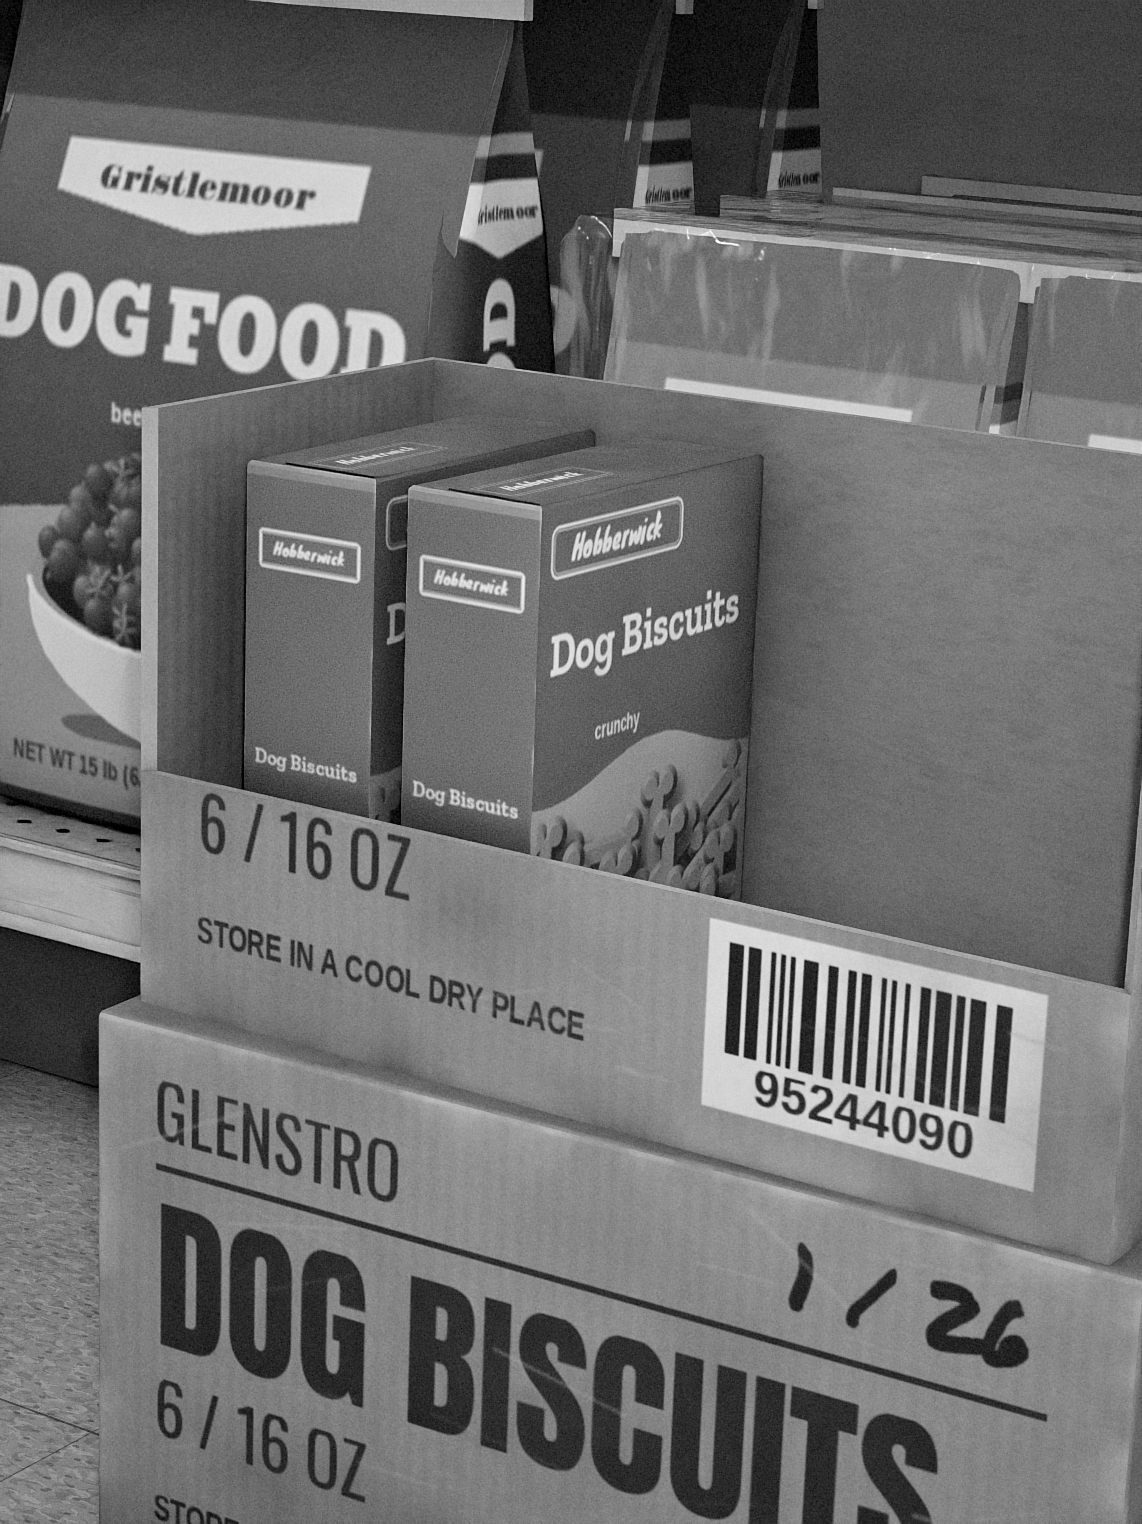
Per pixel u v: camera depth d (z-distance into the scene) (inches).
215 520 47.47
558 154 64.90
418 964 45.25
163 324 62.79
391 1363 46.28
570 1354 44.65
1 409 65.34
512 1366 45.20
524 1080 44.66
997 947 47.87
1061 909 47.18
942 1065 41.08
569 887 43.63
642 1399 44.19
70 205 63.99
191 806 46.91
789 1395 42.97
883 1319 42.00
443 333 59.89
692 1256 43.31
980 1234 41.15
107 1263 48.65
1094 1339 40.51
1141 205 65.47
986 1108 40.86
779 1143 42.62
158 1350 48.48
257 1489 48.04
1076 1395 40.80
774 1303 42.80
